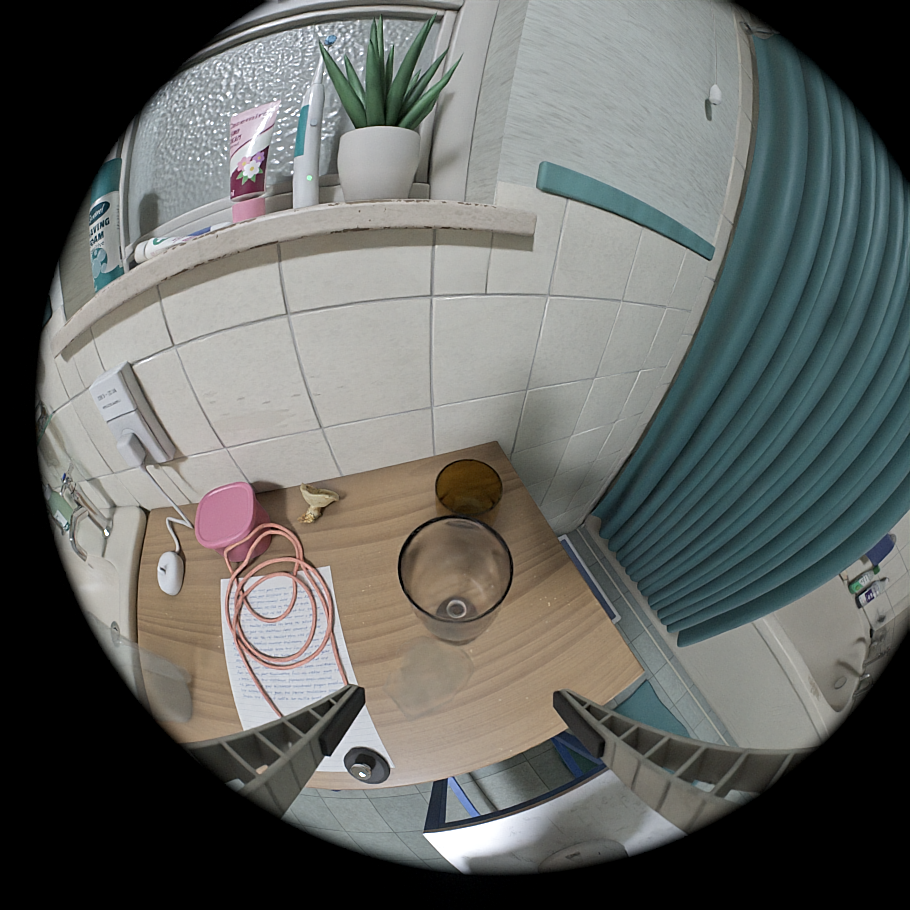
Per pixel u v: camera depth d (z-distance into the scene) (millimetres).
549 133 199
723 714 350
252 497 237
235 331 183
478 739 134
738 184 317
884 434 139
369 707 141
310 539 275
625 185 271
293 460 306
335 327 240
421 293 263
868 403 175
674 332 529
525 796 249
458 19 97
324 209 154
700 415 570
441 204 196
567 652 220
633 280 378
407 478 382
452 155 249
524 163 217
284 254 172
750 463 437
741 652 411
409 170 189
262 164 122
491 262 273
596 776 135
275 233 144
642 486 756
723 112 194
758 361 402
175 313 129
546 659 213
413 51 87
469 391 377
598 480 874
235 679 96
